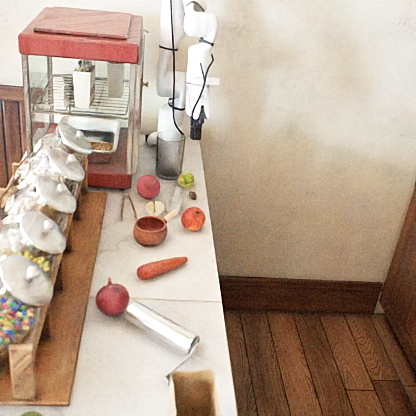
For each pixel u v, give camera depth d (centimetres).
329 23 214.6
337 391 239.1
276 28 214.0
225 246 261.2
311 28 215.0
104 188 185.9
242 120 231.3
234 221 254.9
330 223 259.4
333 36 217.1
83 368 117.3
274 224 257.3
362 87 228.2
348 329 274.9
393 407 234.7
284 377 242.9
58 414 106.7
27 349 101.2
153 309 135.9
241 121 231.5
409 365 257.6
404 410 233.9
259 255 265.2
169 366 120.3
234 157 239.2
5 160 231.8
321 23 214.4
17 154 230.8
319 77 224.8
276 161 241.7
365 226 261.6
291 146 238.7
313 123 234.3
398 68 225.4
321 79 225.2
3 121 223.7
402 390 243.6
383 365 255.8
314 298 278.2
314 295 277.3
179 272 150.0
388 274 272.1
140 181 179.4
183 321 133.3
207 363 122.3
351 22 215.0
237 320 271.9
